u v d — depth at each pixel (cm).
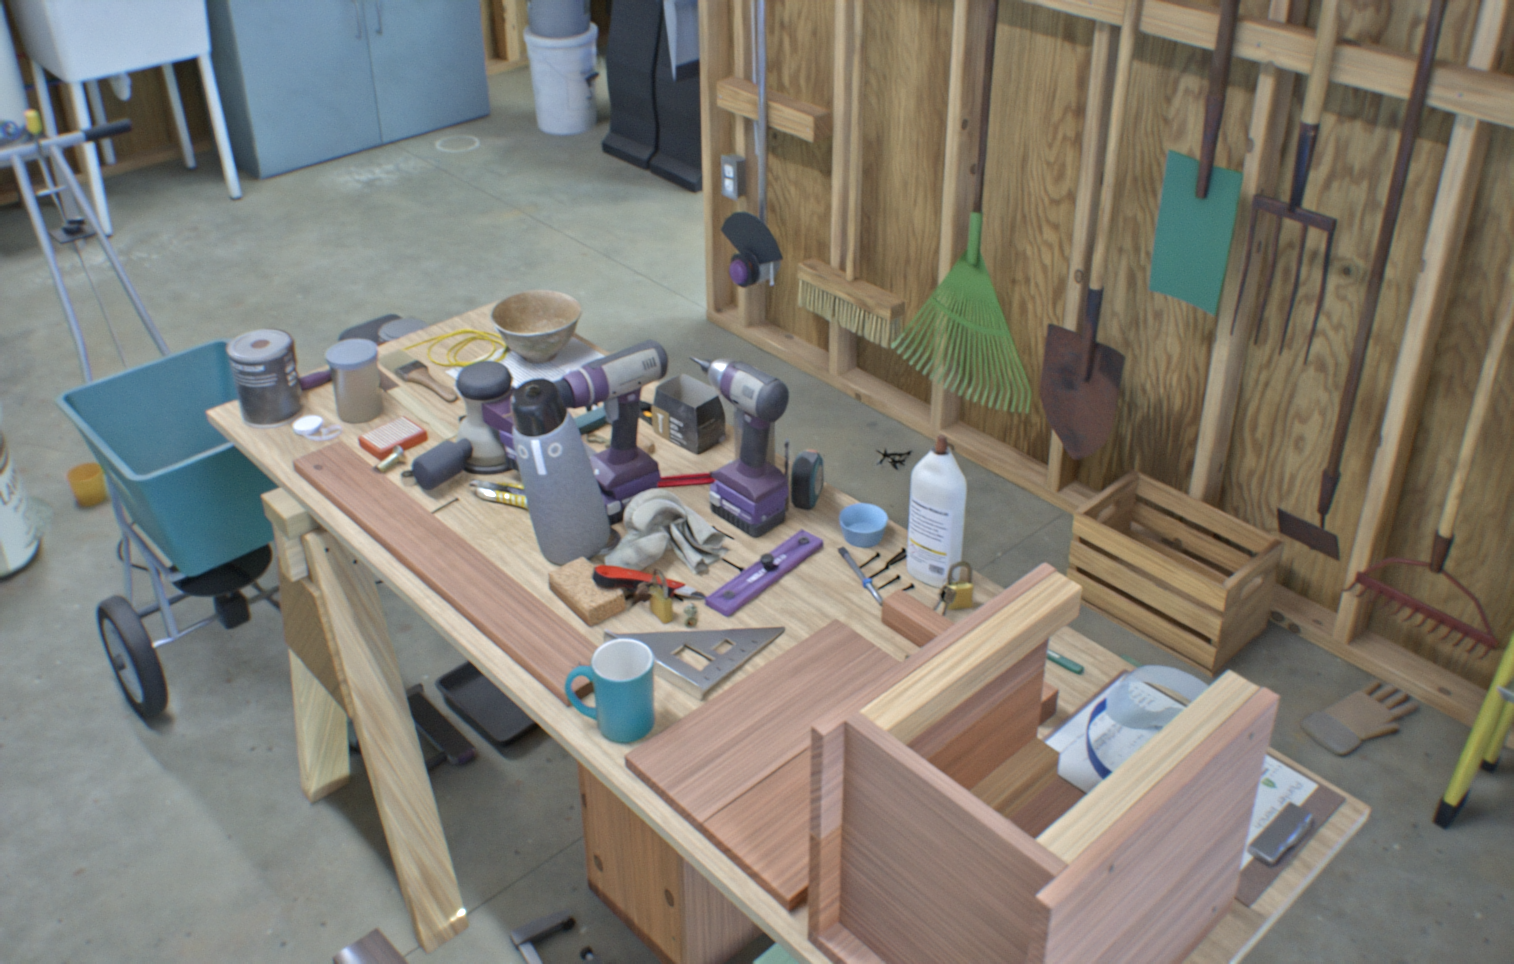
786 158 413.7
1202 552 331.3
